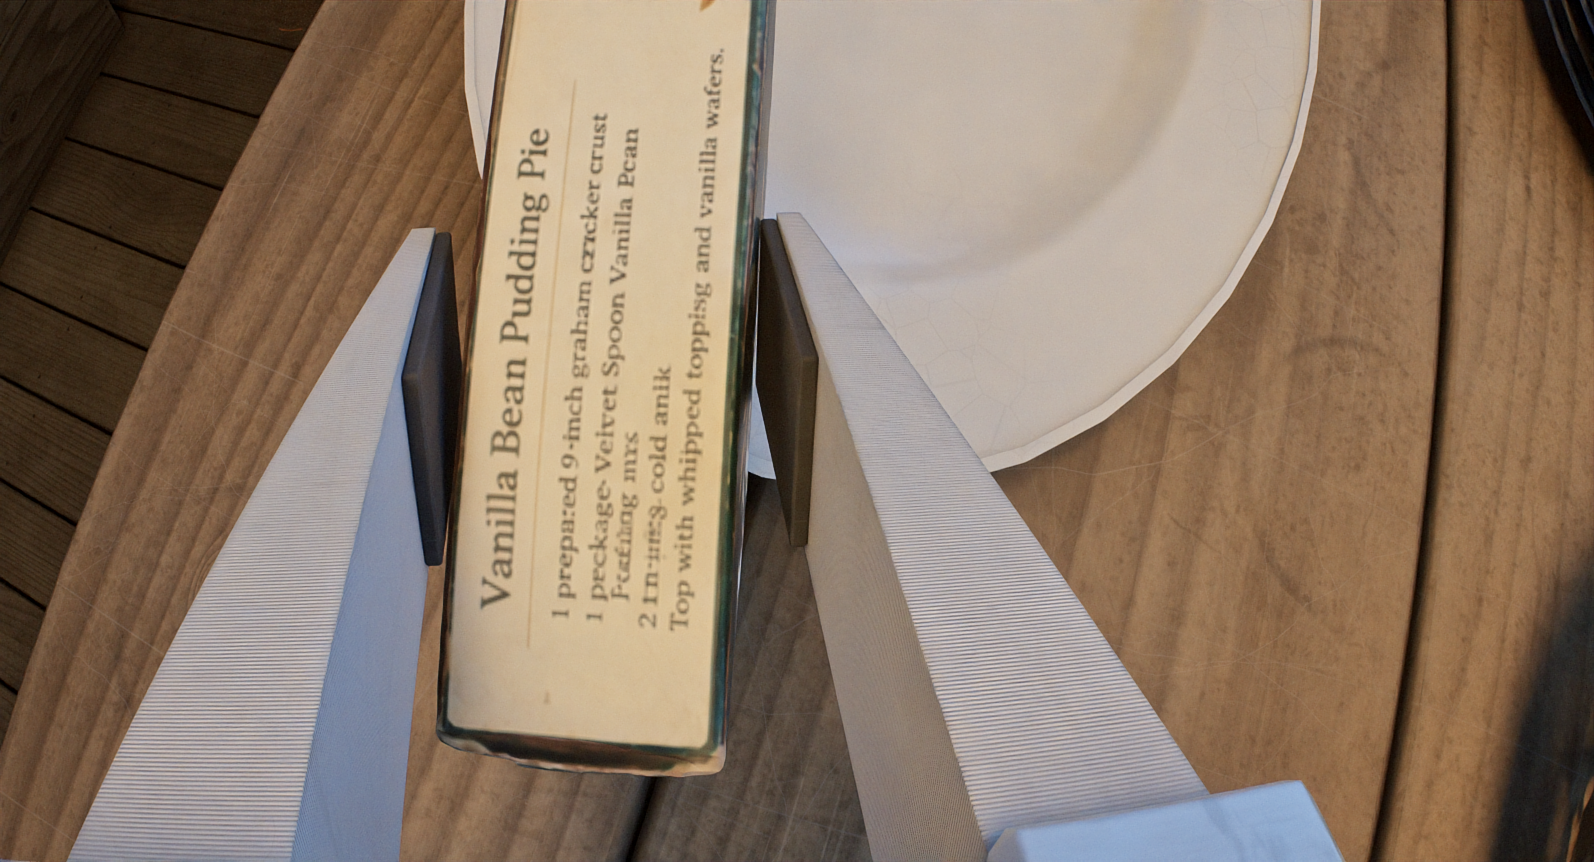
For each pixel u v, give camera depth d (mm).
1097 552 310
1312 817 66
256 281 334
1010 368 297
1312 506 314
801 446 126
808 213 331
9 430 1113
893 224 331
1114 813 67
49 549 1073
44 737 291
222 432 319
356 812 85
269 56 1252
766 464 286
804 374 122
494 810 289
